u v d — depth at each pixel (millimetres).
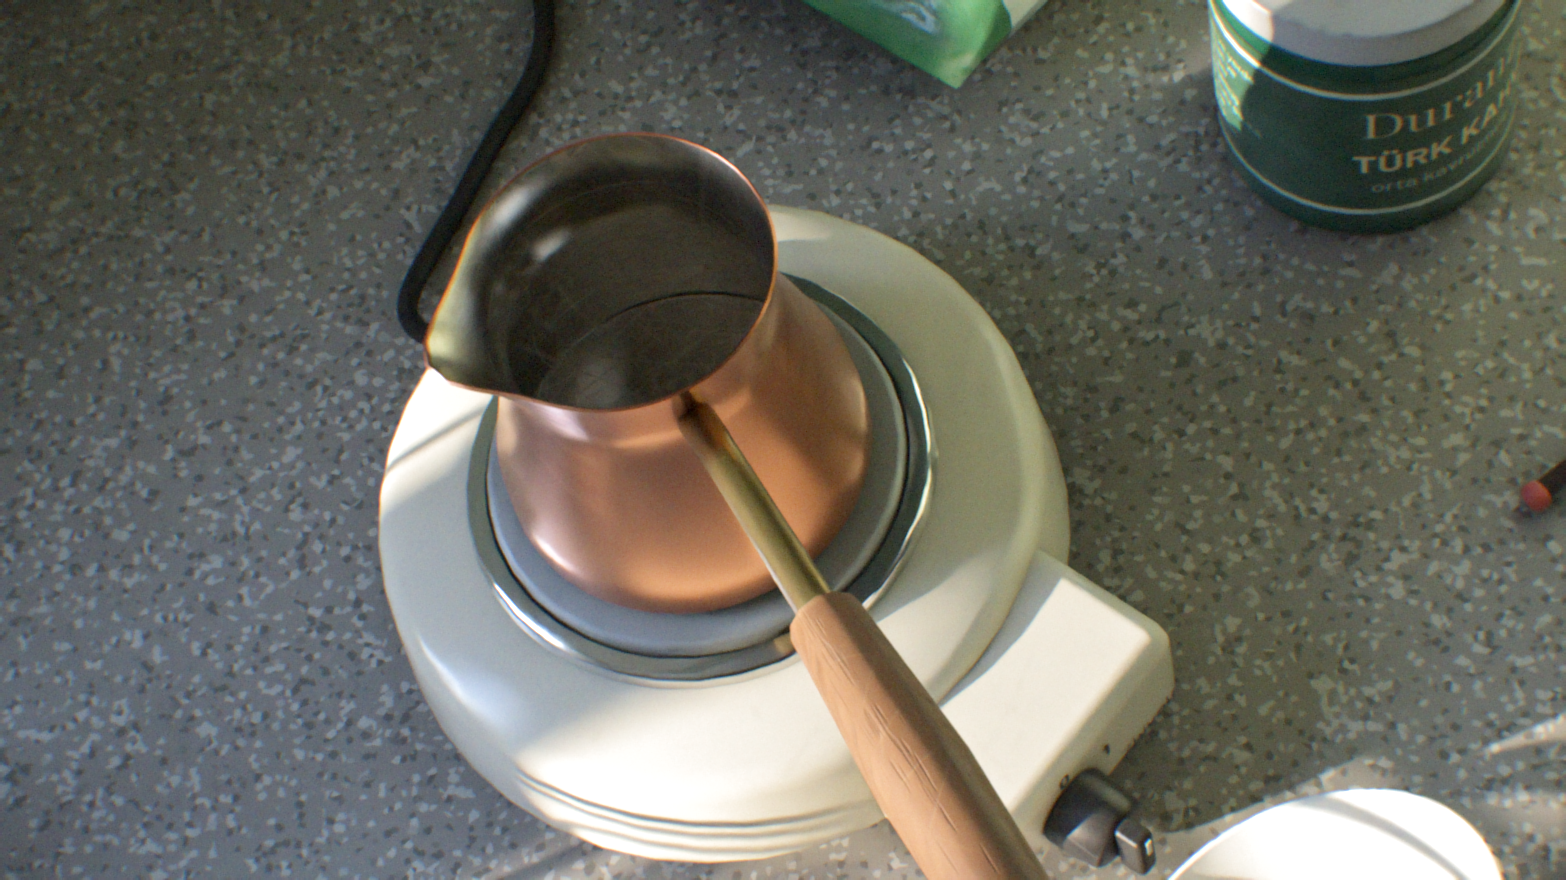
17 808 851
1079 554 835
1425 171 836
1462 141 832
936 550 779
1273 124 830
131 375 907
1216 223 873
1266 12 786
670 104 919
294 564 871
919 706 617
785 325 731
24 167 946
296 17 955
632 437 712
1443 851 720
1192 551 831
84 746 856
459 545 800
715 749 767
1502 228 859
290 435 889
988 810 595
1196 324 860
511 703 781
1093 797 763
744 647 770
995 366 803
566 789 780
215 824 839
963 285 877
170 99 948
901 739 610
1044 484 793
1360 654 811
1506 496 824
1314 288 860
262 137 937
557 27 938
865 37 889
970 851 587
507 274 734
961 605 774
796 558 660
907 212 890
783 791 768
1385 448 835
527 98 921
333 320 904
